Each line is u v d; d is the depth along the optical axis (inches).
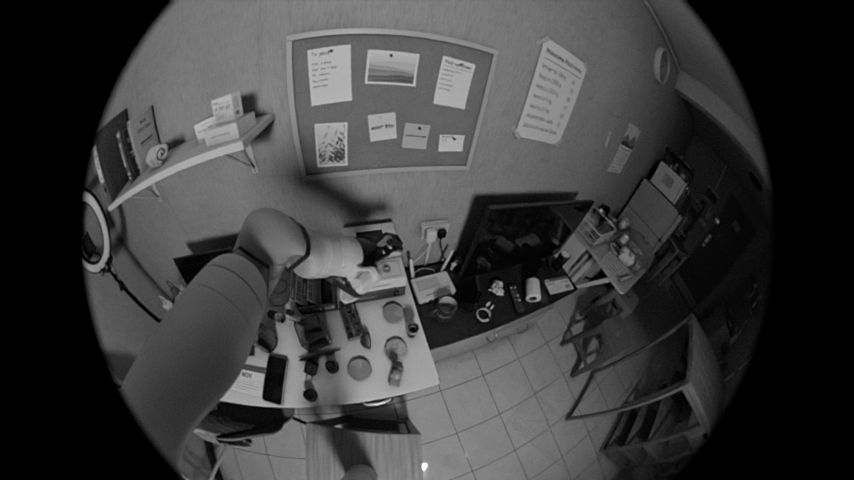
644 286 73.58
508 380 44.79
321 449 13.95
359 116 19.25
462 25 14.72
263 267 6.97
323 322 23.33
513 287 39.93
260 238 6.53
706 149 40.32
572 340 48.22
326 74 14.84
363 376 19.36
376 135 21.23
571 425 33.50
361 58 14.91
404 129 21.95
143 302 13.14
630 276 36.35
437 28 14.62
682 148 52.08
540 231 34.96
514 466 27.04
